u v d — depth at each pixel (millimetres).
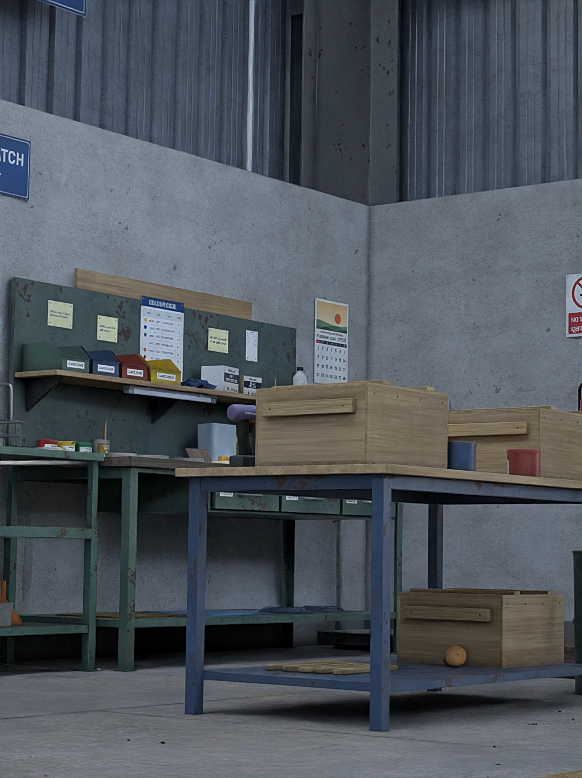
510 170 9788
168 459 7158
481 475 5143
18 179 7612
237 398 8303
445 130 10076
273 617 7707
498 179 9830
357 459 4850
